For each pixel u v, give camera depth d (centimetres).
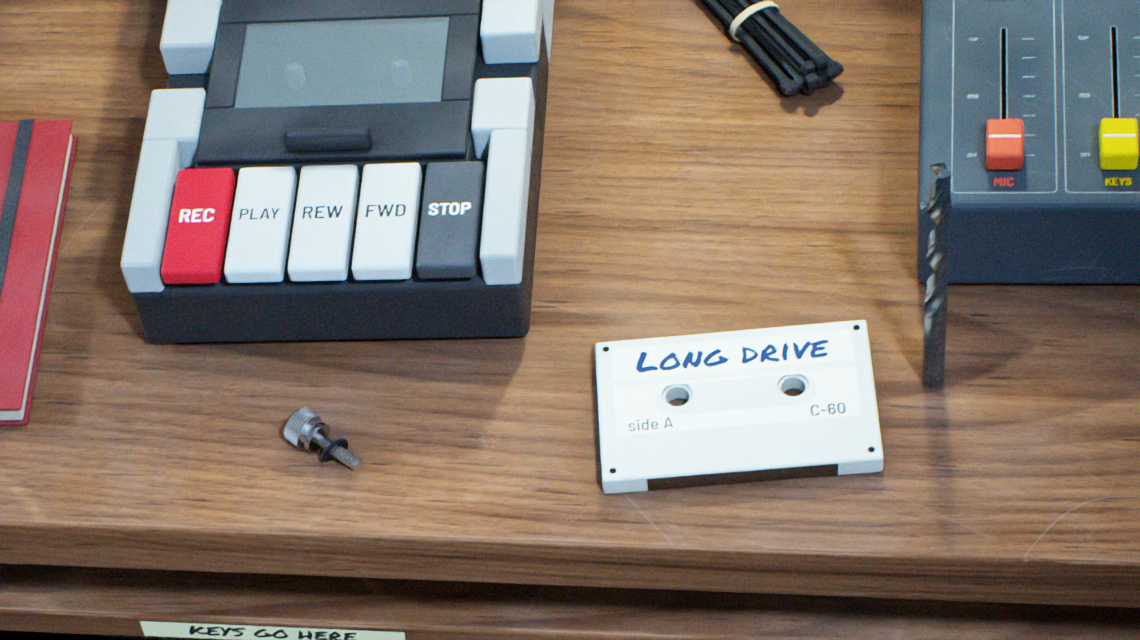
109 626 114.3
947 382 101.1
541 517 100.1
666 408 101.0
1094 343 101.2
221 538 102.1
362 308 103.5
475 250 101.0
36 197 110.6
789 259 105.3
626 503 100.0
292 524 101.4
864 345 101.4
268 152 104.7
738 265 105.4
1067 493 97.8
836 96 109.5
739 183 107.7
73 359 107.1
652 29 112.8
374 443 103.0
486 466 101.7
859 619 108.7
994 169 99.8
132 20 117.0
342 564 102.5
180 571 114.3
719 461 99.4
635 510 99.8
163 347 106.9
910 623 108.3
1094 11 103.8
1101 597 97.8
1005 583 97.9
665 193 107.9
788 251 105.5
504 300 102.4
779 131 108.9
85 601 114.0
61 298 108.9
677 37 112.4
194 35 108.7
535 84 107.2
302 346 106.0
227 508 102.2
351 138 103.5
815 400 100.3
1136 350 100.8
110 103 114.5
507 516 100.4
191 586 113.8
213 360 106.2
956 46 103.7
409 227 101.8
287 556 102.6
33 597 114.5
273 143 104.9
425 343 105.3
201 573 114.1
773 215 106.6
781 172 107.7
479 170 103.0
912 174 106.8
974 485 98.5
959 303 103.1
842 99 109.4
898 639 108.0
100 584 114.4
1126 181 99.0
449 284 102.1
